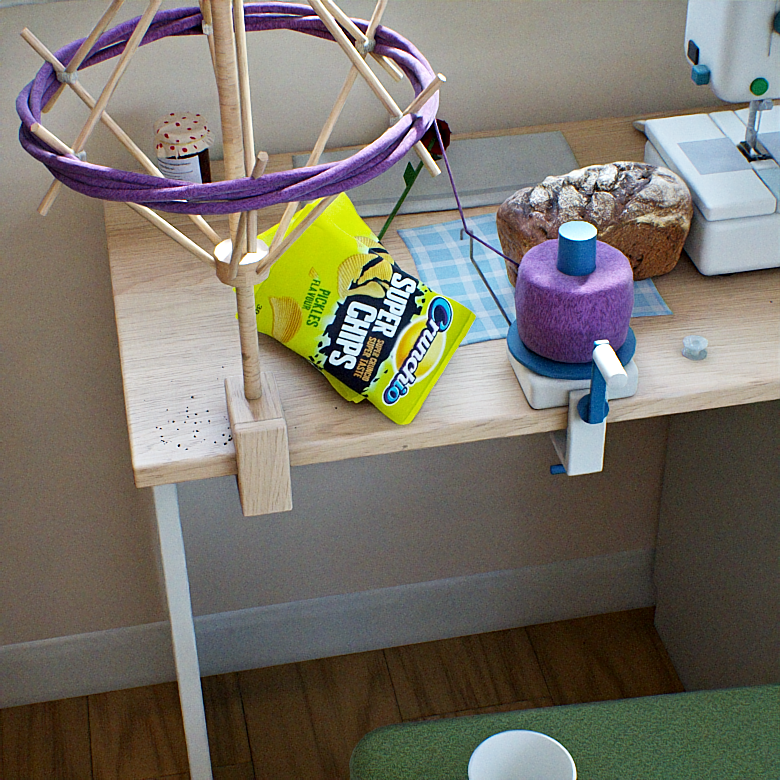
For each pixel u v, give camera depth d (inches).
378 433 48.67
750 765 51.57
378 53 44.97
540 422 49.54
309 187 38.29
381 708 78.47
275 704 78.84
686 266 55.95
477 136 64.24
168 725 77.87
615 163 53.67
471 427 49.12
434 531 78.09
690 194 54.57
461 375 50.98
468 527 78.37
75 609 76.54
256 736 77.20
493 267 56.15
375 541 77.72
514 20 62.97
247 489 48.23
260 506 48.72
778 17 50.45
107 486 72.58
